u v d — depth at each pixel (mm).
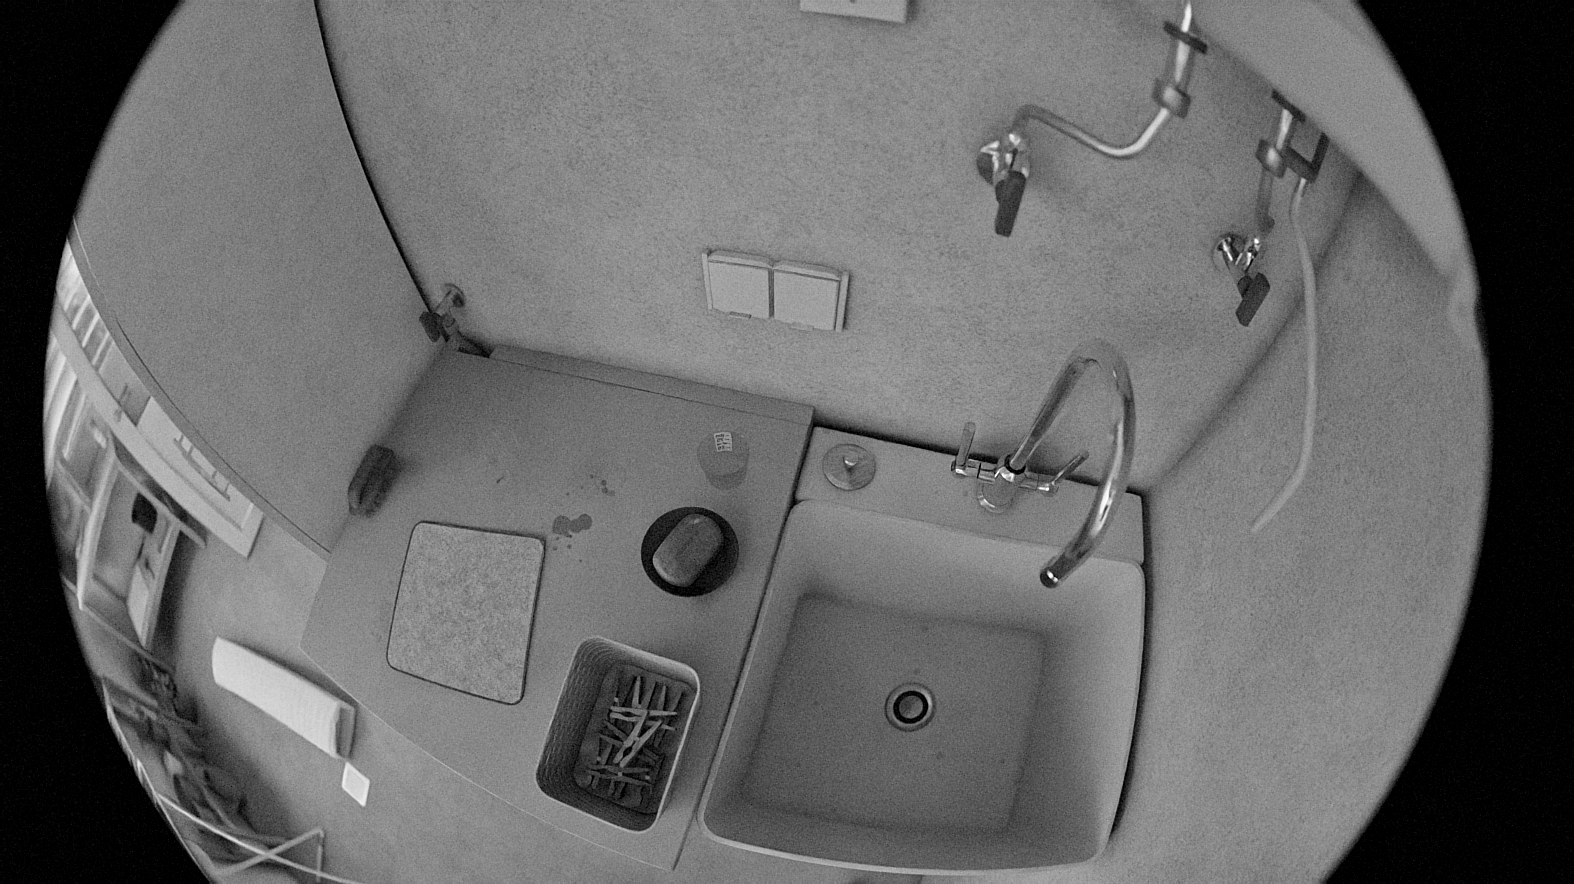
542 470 707
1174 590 548
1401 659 97
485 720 510
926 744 775
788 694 839
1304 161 178
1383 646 130
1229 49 93
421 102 460
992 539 663
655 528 644
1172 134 306
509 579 615
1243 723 296
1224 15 80
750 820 594
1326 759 140
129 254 169
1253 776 234
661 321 698
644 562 616
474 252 669
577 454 721
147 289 218
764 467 707
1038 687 808
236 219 345
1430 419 121
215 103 222
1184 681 446
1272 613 323
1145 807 389
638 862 1029
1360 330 233
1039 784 641
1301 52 51
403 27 364
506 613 589
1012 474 623
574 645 574
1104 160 359
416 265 722
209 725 896
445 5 346
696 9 352
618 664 559
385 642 551
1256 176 284
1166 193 353
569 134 486
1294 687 240
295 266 480
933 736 782
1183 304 436
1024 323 539
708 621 595
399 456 718
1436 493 104
